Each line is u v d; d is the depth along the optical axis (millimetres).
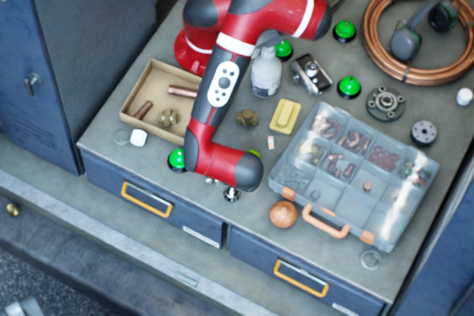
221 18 2505
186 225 2781
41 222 2959
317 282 2626
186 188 2659
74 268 2891
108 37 2617
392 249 2583
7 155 2967
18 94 2597
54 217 2909
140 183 2691
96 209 2887
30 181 2927
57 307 3322
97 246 2925
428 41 2900
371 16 2904
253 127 2751
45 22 2218
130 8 2667
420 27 2923
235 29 2135
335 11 2945
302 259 2575
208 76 2174
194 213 2666
